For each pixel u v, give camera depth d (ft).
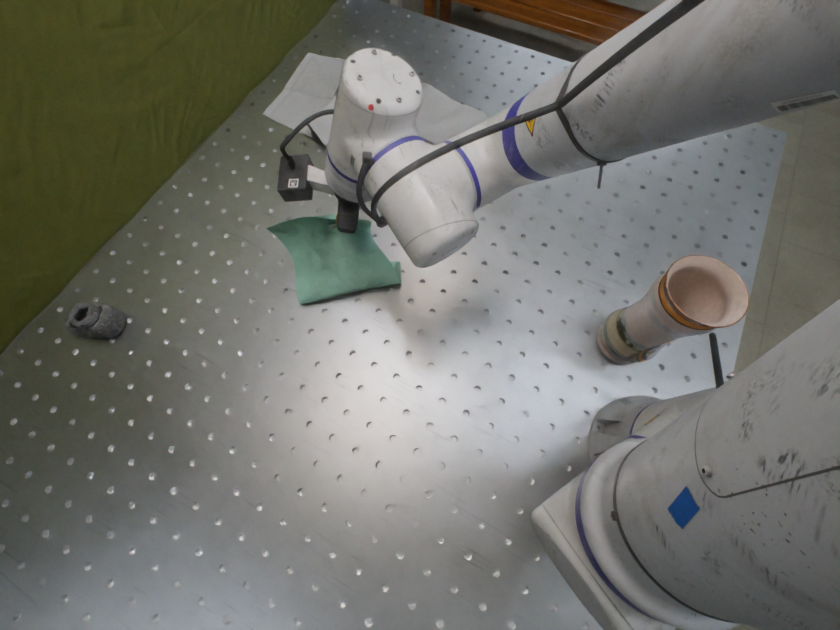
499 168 1.536
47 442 2.305
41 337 2.556
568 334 2.522
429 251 1.500
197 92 2.945
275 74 3.478
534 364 2.450
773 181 2.967
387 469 2.227
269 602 2.010
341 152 1.661
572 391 2.383
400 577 2.029
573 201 2.918
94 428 2.332
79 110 2.317
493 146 1.506
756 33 0.655
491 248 2.772
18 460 2.269
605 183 2.978
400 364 2.459
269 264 2.744
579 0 5.378
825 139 6.286
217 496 2.184
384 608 1.979
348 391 2.399
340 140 1.614
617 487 1.054
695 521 0.667
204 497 2.183
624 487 0.995
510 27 7.428
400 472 2.220
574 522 1.334
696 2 0.623
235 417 2.347
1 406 2.388
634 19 5.211
